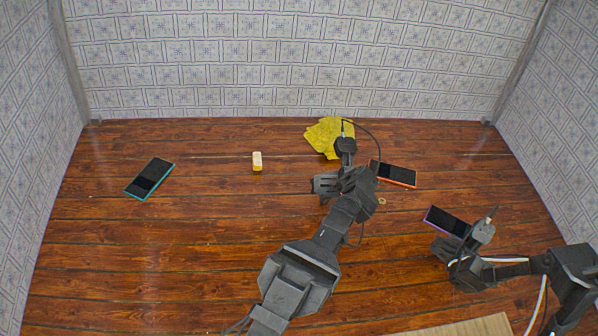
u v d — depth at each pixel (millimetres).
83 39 916
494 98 1249
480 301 807
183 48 989
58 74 904
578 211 901
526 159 1144
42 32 786
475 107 1274
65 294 722
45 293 713
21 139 723
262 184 1008
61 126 940
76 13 855
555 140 1000
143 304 738
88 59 965
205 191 972
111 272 779
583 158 883
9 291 627
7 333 587
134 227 870
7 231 650
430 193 1042
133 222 880
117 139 1076
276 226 917
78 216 870
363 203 669
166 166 1007
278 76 1099
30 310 677
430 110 1265
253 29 973
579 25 842
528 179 1128
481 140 1245
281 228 914
